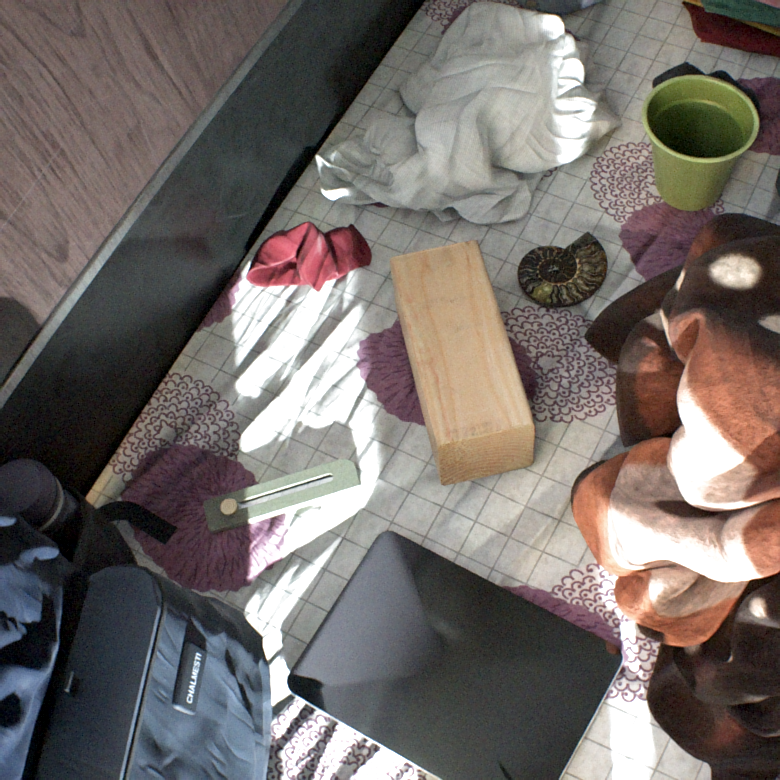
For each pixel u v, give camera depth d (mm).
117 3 850
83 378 990
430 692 921
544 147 1155
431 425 963
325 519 1020
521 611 947
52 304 908
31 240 858
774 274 898
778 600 843
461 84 1168
